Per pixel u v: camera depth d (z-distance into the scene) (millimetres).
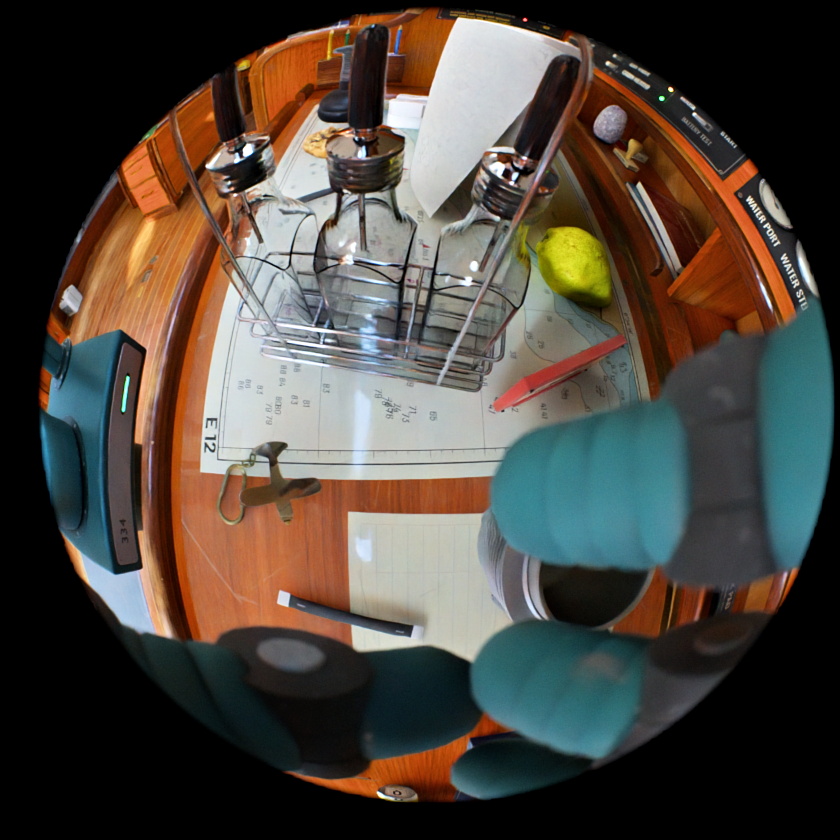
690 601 228
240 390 233
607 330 297
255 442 226
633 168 408
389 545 223
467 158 229
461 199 313
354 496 228
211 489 210
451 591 220
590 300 274
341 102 297
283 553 209
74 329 911
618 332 299
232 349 239
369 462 235
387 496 232
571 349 283
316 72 322
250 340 243
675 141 163
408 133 341
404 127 315
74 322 917
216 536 202
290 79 320
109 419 240
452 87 182
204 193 1237
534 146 80
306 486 216
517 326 280
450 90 185
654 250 314
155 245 1120
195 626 173
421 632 203
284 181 293
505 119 186
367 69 54
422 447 244
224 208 253
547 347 280
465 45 135
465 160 231
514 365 270
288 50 223
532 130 74
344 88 286
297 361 241
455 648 207
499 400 241
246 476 212
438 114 214
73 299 828
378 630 197
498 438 253
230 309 247
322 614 194
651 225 361
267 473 222
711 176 141
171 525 195
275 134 308
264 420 231
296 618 197
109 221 1083
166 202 1063
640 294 320
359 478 232
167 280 1087
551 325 286
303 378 243
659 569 245
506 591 140
